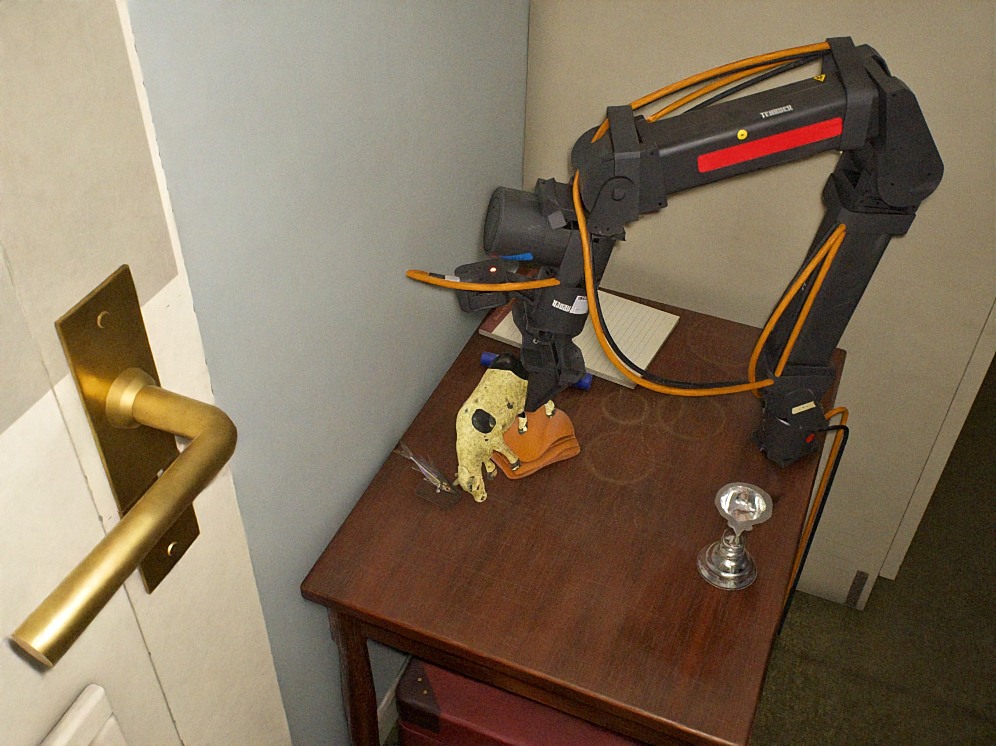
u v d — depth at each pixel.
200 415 0.417
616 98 1.239
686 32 1.156
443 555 1.031
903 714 1.486
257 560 0.940
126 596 0.482
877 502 1.470
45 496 0.408
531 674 0.936
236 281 0.780
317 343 0.935
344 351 0.993
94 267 0.399
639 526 1.063
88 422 0.419
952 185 1.146
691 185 0.884
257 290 0.812
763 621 0.979
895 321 1.279
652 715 0.905
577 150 0.898
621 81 1.223
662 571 1.021
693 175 0.877
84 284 0.396
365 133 0.911
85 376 0.407
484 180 1.231
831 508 1.511
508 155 1.288
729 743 0.886
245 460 0.868
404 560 1.025
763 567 1.027
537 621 0.974
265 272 0.816
